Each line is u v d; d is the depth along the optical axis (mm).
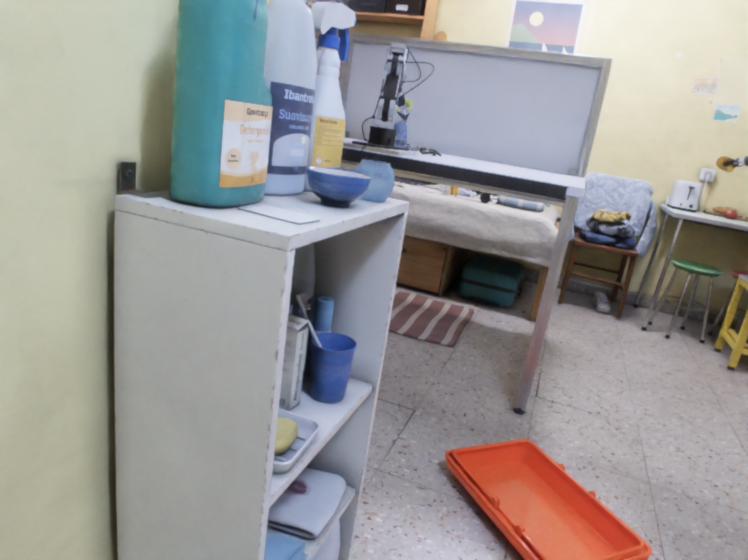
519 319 3083
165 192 642
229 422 594
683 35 3303
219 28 529
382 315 922
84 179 560
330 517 920
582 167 2594
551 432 1895
